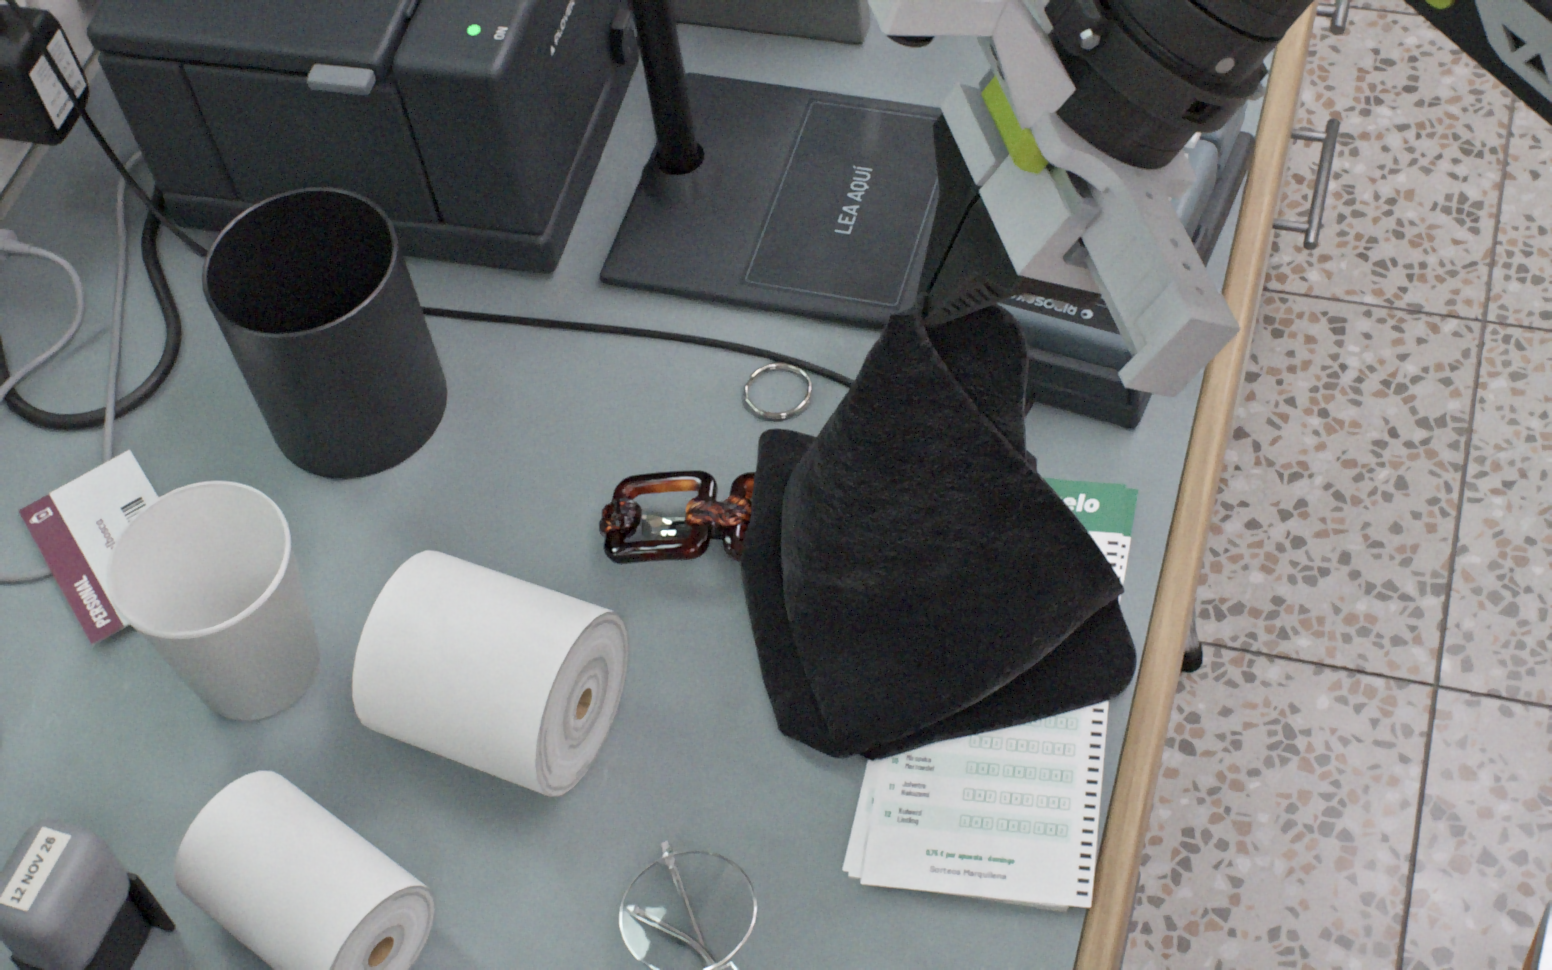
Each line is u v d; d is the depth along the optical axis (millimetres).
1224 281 1003
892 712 865
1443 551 1952
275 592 857
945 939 826
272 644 876
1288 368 2089
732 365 1000
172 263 1074
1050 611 857
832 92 1085
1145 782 856
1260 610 1936
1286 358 2096
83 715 925
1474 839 1790
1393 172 2219
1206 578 1961
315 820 829
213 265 938
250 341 912
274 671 890
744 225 1038
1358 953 1743
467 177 993
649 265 1029
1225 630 1928
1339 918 1762
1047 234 702
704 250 1031
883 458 817
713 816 867
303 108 983
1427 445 2021
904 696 867
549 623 841
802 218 1037
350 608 943
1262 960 1748
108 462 998
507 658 834
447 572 864
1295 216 2198
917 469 820
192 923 863
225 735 912
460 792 885
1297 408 2060
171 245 1081
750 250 1028
